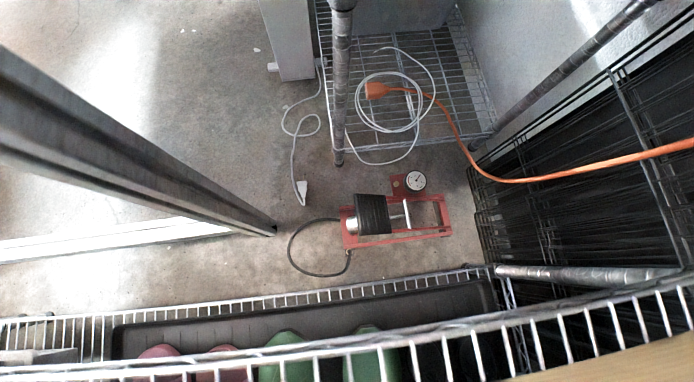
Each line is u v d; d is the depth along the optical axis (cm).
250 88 88.8
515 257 70.6
